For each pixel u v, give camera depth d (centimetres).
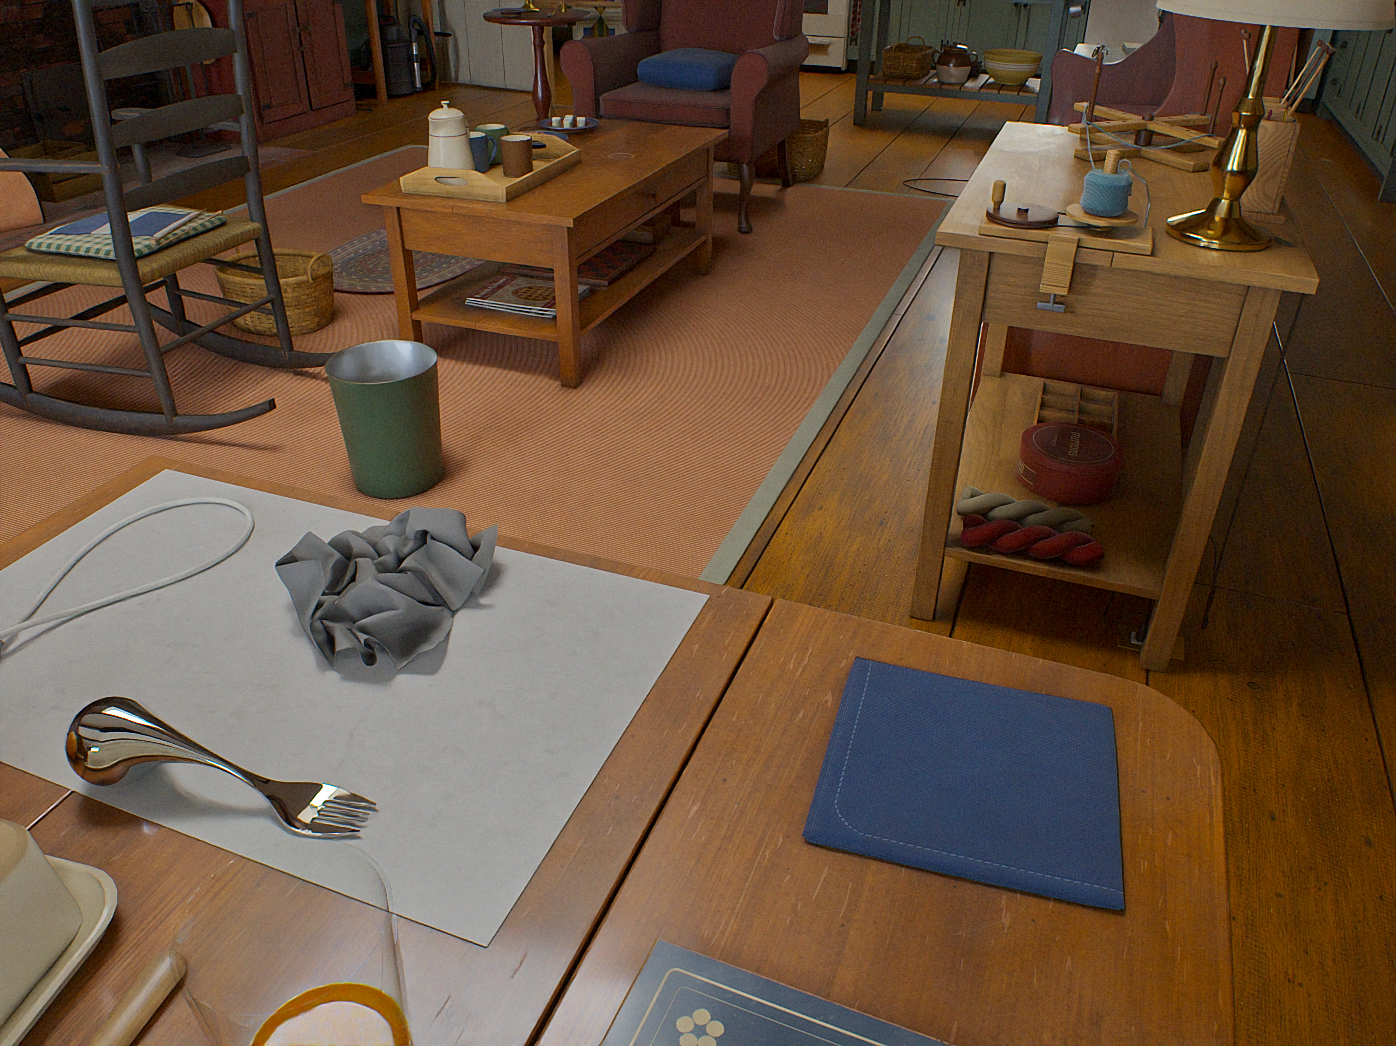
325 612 66.2
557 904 49.0
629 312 322.1
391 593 63.7
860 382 281.4
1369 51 529.2
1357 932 134.6
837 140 539.1
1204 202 170.5
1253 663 182.2
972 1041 43.3
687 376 281.8
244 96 242.4
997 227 150.2
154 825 52.5
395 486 223.7
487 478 233.8
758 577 203.5
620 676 62.9
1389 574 206.2
